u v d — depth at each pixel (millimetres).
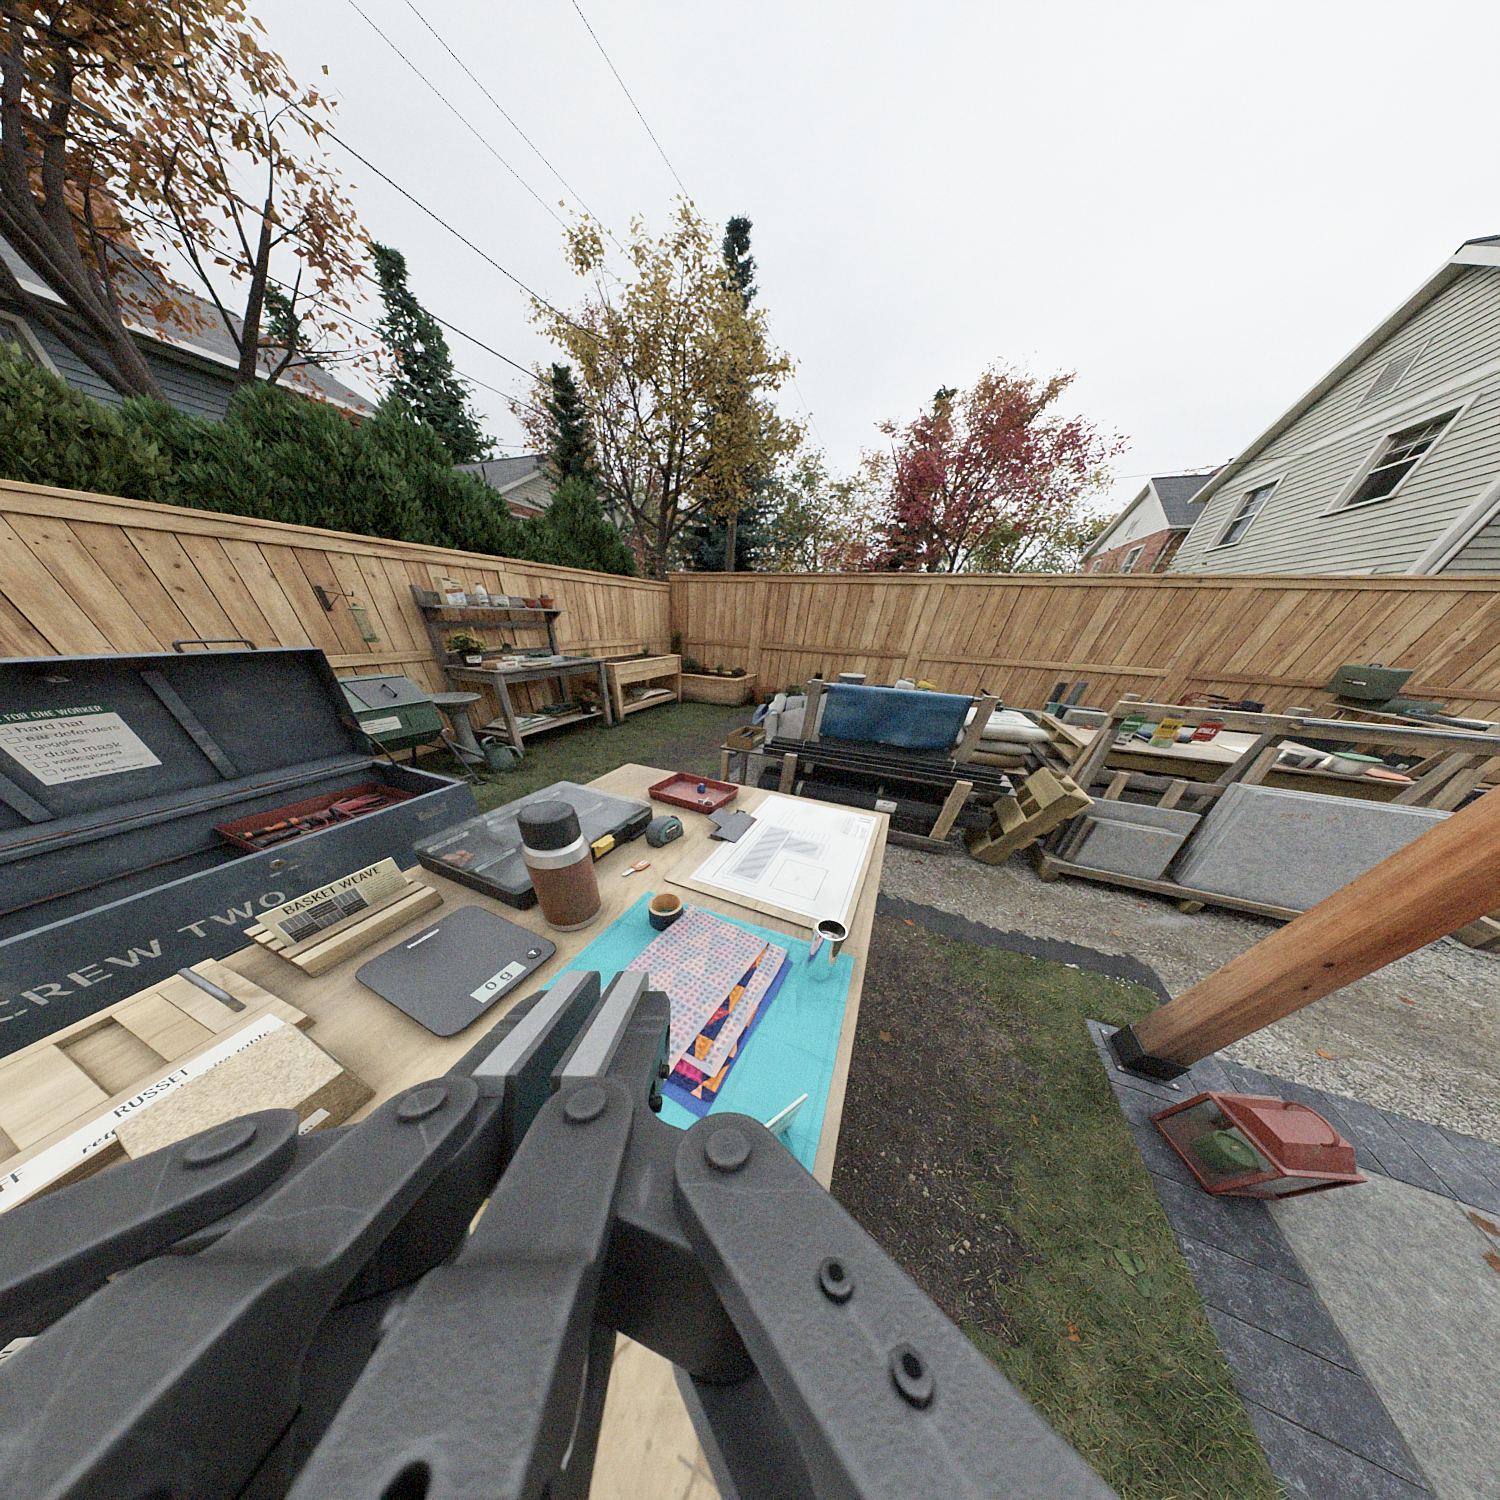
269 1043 371
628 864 760
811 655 5069
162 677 1278
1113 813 1781
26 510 1489
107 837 1227
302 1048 368
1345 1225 819
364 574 2435
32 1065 385
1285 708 3676
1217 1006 912
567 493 4853
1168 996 1314
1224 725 1549
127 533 1694
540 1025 69
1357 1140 960
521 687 3690
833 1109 394
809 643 4998
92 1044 416
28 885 1131
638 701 4572
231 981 477
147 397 2285
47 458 1852
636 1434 234
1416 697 3339
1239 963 896
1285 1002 838
